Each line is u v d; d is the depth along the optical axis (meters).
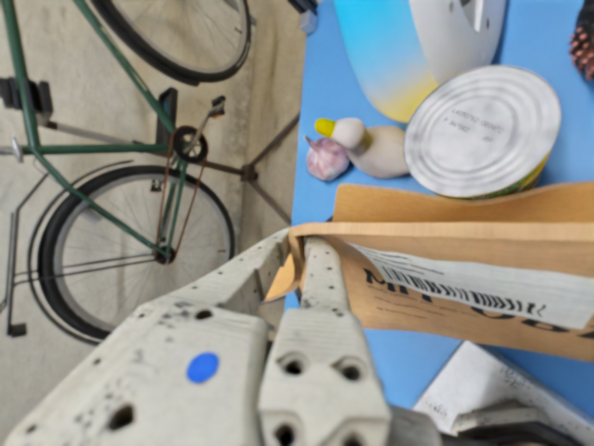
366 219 0.183
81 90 1.115
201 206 1.571
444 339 0.239
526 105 0.133
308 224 0.097
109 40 0.834
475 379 0.207
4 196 0.966
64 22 1.061
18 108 0.693
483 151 0.144
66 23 1.066
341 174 0.323
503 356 0.208
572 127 0.190
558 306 0.084
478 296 0.102
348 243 0.112
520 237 0.058
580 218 0.172
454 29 0.146
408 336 0.260
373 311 0.177
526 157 0.132
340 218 0.186
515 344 0.137
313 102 0.359
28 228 1.018
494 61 0.224
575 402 0.183
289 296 0.371
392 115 0.196
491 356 0.202
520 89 0.134
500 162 0.138
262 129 1.689
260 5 1.769
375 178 0.292
